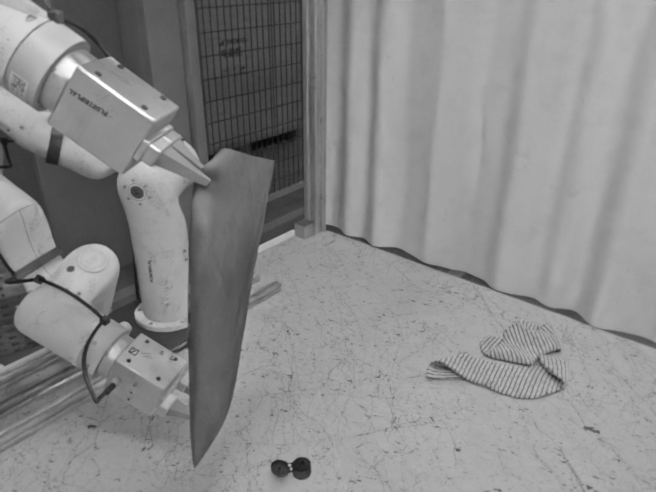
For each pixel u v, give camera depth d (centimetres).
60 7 220.1
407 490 78.4
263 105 426.6
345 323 113.2
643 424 90.5
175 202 97.0
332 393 95.2
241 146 420.9
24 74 47.8
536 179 112.3
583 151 105.0
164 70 245.1
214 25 371.1
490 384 97.0
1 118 91.3
